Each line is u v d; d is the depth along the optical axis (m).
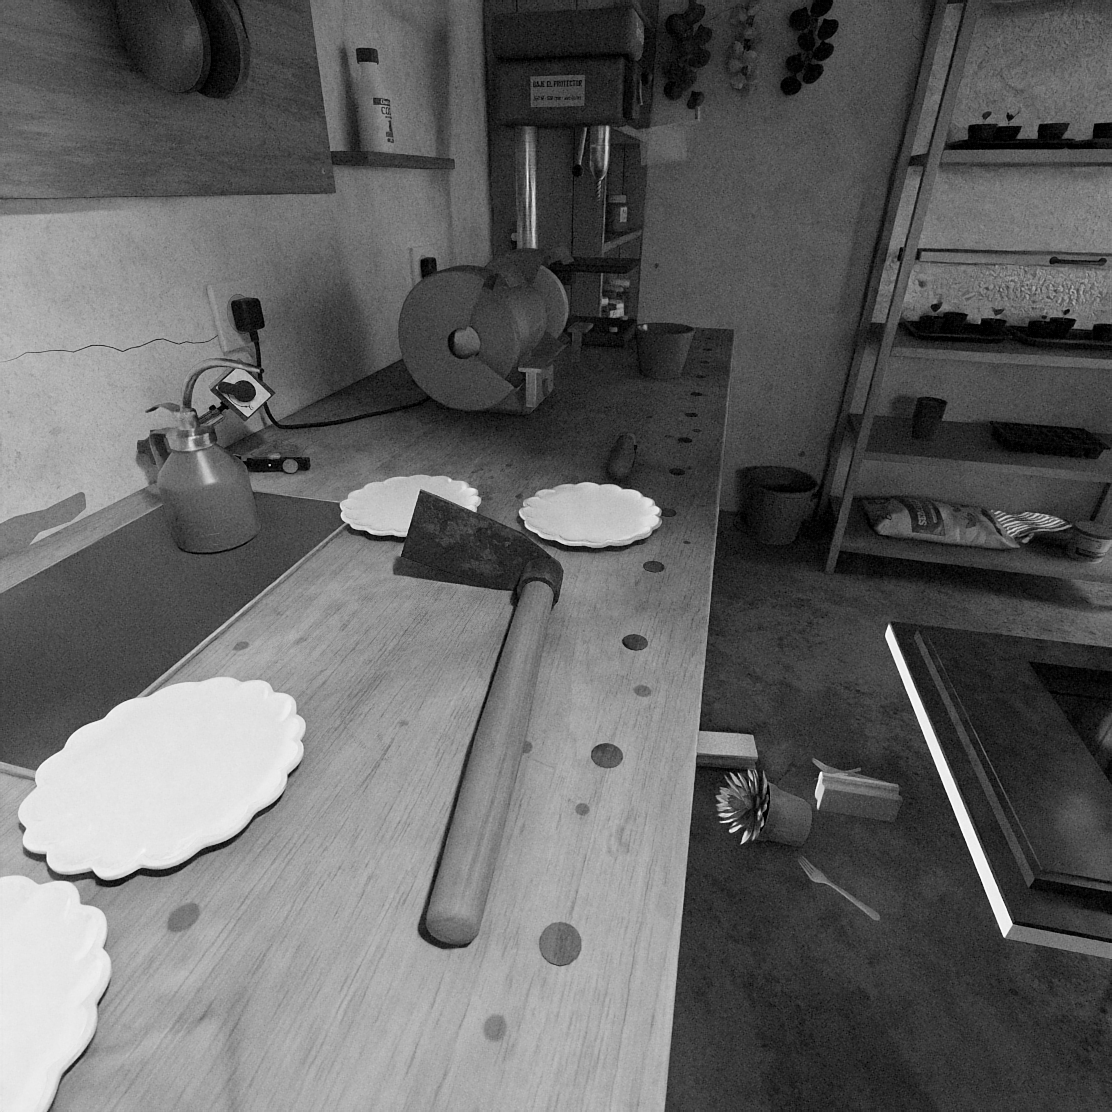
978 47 1.869
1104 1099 0.988
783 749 1.597
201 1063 0.264
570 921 0.316
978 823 1.067
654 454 0.866
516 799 0.379
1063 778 1.114
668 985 0.291
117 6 0.624
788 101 2.059
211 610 0.537
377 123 1.041
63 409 0.661
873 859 1.337
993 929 1.213
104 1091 0.256
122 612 0.534
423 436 0.921
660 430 0.950
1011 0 1.682
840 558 2.419
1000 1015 1.087
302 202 0.975
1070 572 2.097
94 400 0.692
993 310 1.956
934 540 2.252
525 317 0.947
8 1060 0.256
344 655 0.493
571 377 1.208
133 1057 0.266
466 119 1.486
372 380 1.180
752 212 2.227
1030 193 1.994
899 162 2.021
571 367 1.274
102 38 0.631
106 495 0.721
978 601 2.174
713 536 0.665
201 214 0.796
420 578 0.590
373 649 0.500
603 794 0.382
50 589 0.563
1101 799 1.076
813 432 2.522
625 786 0.388
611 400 1.081
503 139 1.605
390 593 0.568
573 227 1.659
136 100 0.674
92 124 0.633
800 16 1.880
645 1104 0.254
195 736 0.407
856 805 1.413
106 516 0.695
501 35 1.241
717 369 1.268
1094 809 1.058
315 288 1.033
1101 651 1.426
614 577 0.594
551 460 0.844
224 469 0.599
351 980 0.292
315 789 0.384
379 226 1.191
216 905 0.322
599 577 0.594
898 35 1.918
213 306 0.824
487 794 0.348
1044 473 1.978
